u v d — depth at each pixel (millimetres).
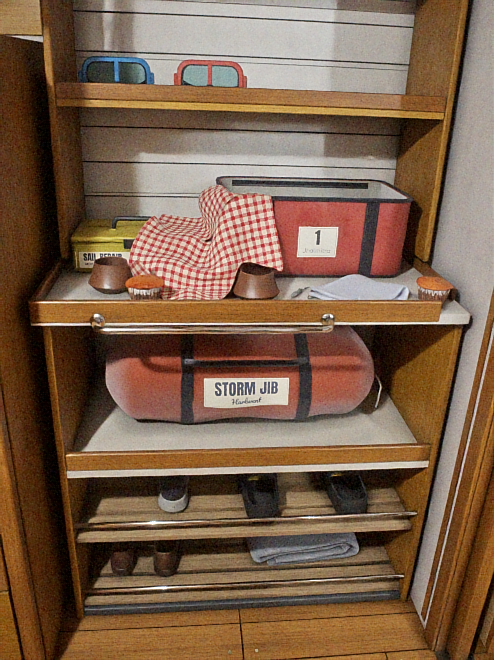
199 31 1511
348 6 1520
